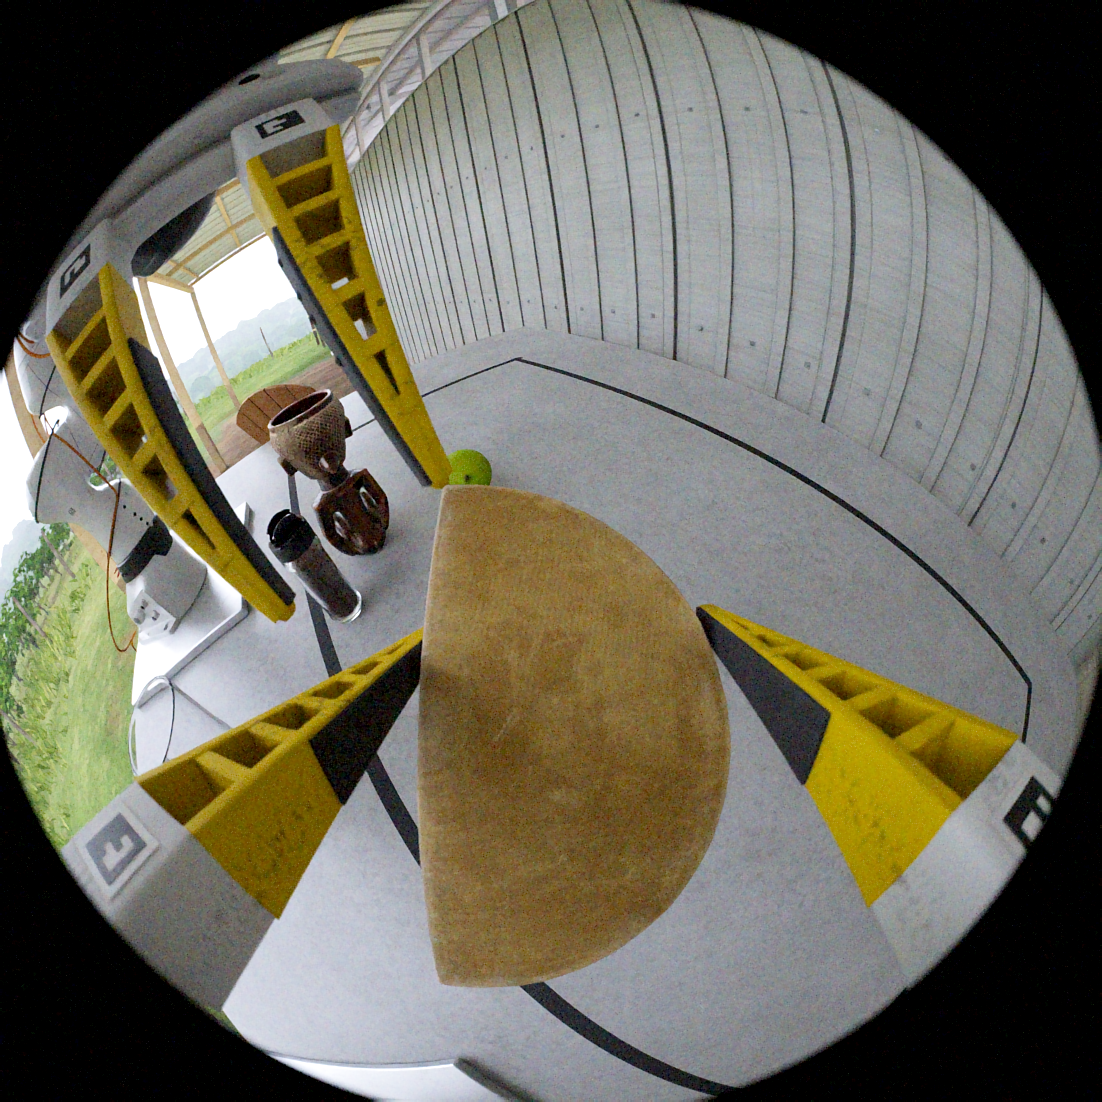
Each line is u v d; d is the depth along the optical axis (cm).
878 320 36.6
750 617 29.6
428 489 48.7
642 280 77.6
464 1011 9.3
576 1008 9.6
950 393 30.0
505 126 57.3
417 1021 7.7
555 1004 10.0
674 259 65.7
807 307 48.7
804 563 32.4
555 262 94.1
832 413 58.9
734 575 33.0
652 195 54.9
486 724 6.8
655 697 7.0
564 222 79.9
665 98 26.6
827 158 17.5
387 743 26.0
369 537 39.4
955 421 31.4
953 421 31.9
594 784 6.1
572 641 7.8
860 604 27.7
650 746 6.5
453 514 9.9
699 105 24.2
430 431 5.5
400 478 51.8
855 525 34.7
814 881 12.9
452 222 113.9
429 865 5.1
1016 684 11.9
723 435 49.8
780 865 15.0
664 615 8.1
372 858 19.0
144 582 29.8
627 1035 6.7
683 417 54.3
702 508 39.7
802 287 46.4
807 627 27.7
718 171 38.1
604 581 8.6
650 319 84.9
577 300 100.3
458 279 141.5
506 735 6.7
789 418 52.8
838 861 13.2
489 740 6.6
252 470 68.6
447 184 96.6
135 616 29.9
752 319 61.7
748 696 5.9
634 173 52.3
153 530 31.0
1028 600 16.5
